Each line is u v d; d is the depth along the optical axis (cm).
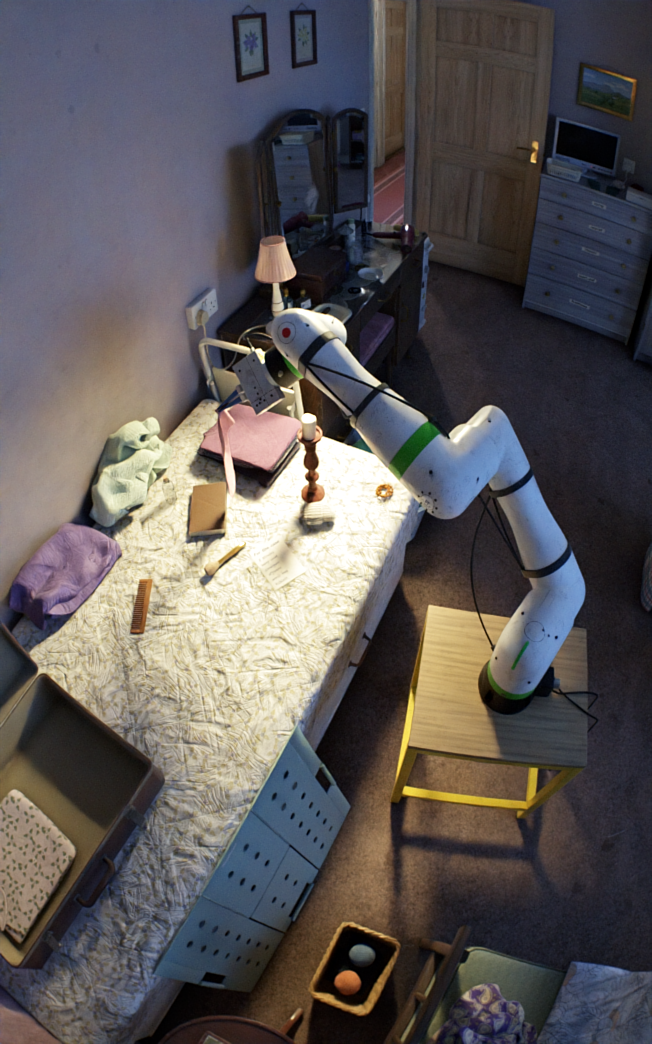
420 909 141.2
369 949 123.0
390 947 129.5
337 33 197.2
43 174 109.1
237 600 150.3
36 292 123.2
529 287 339.5
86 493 167.5
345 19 197.3
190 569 157.0
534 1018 85.0
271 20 156.6
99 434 165.3
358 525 165.5
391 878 148.6
